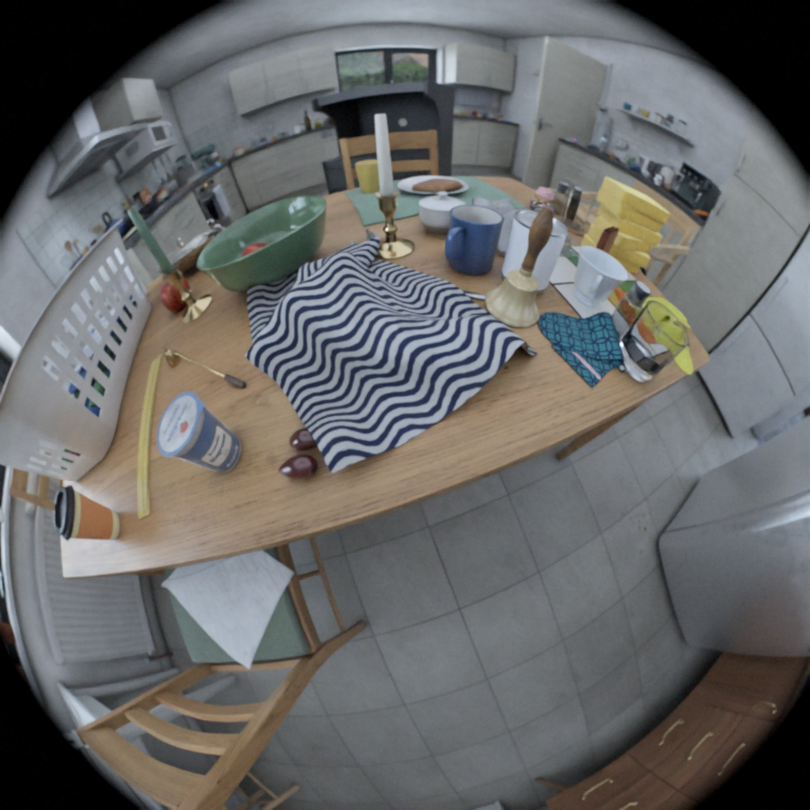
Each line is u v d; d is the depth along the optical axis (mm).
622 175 1048
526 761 471
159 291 465
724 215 478
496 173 2713
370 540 924
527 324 328
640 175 892
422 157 802
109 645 296
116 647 327
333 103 633
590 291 322
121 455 268
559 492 974
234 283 309
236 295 392
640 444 1040
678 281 1141
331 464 232
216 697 573
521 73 1117
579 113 1014
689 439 1037
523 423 278
